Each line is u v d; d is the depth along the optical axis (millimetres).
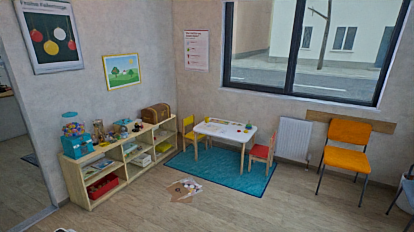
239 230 2075
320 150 2918
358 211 2330
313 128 2865
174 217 2206
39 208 2280
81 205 2294
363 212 2318
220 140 3627
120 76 2649
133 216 2206
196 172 2926
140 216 2208
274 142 2934
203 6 3000
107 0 2327
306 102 2773
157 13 2995
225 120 3305
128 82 2774
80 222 2122
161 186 2649
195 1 3029
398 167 2562
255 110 3160
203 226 2110
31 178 2737
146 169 2935
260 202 2430
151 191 2561
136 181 2726
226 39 3082
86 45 2220
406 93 2301
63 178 2271
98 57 2359
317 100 2779
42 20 1840
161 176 2834
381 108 2445
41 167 2140
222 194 2540
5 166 2967
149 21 2897
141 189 2589
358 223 2180
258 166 3088
